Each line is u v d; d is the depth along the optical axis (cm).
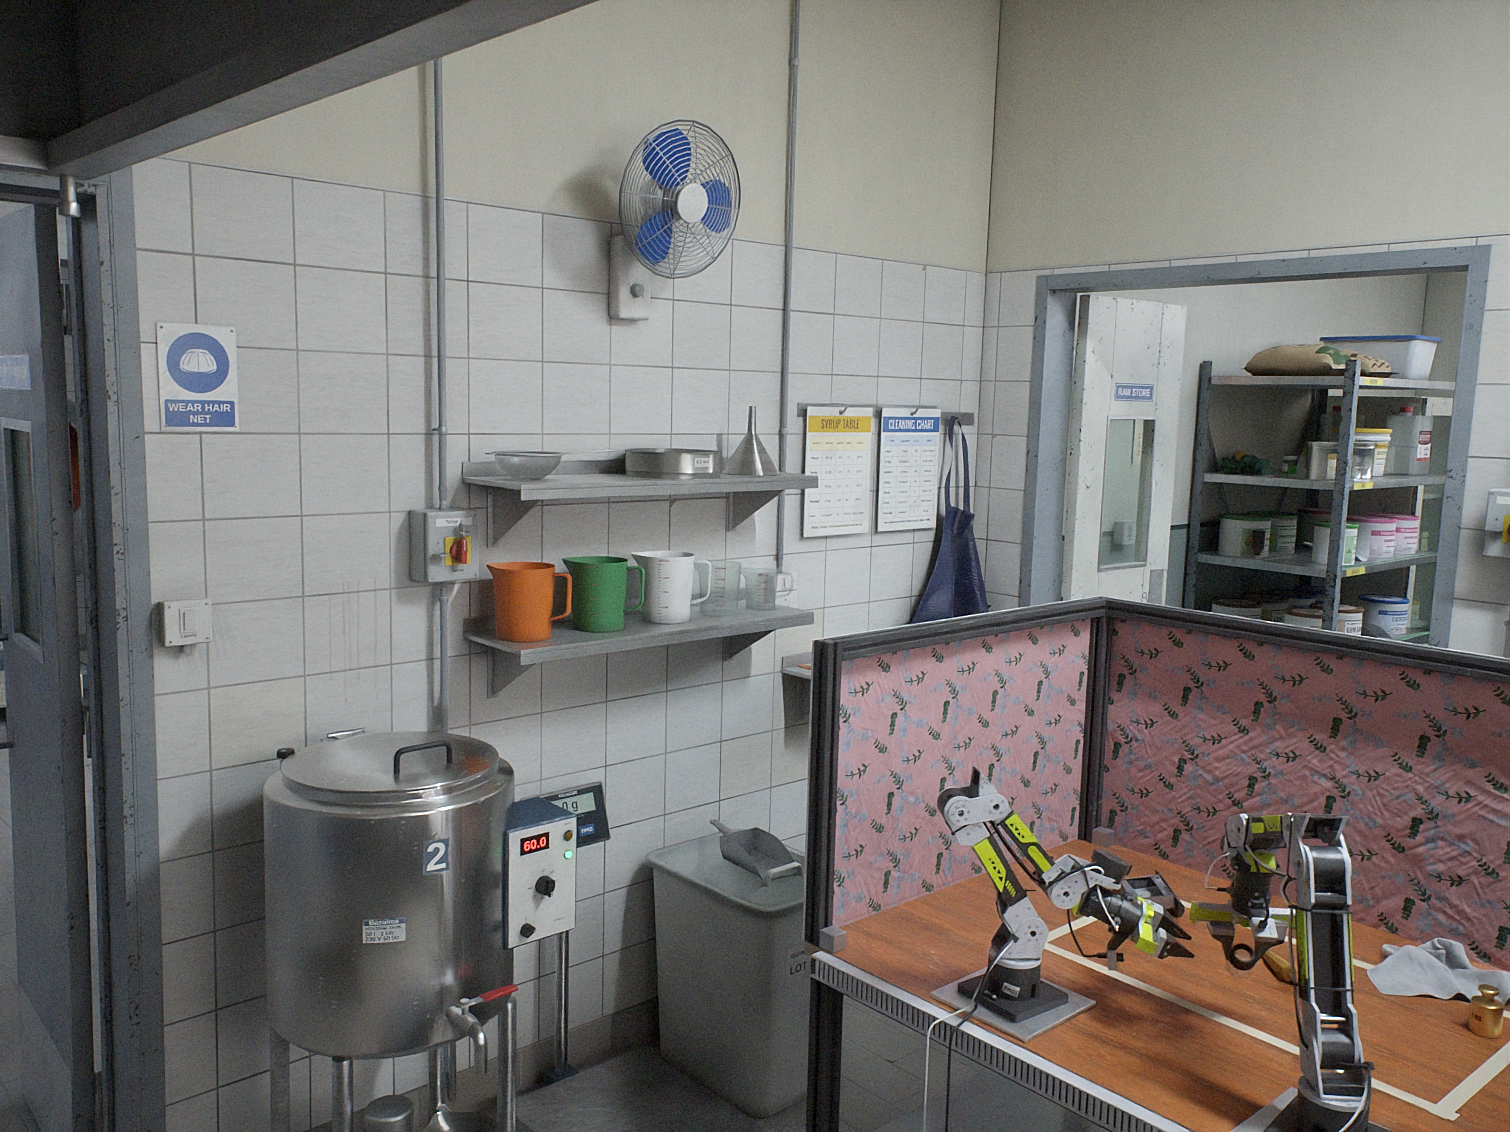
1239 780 288.4
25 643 286.9
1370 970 246.5
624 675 335.2
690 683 351.0
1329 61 331.5
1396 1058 215.8
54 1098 291.9
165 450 252.3
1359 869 270.2
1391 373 522.5
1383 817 265.7
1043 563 413.8
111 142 125.1
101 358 244.2
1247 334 535.5
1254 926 213.6
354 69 91.2
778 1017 316.0
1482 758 251.1
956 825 222.0
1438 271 325.8
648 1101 311.1
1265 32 343.2
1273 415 559.2
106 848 265.2
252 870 274.2
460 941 242.3
